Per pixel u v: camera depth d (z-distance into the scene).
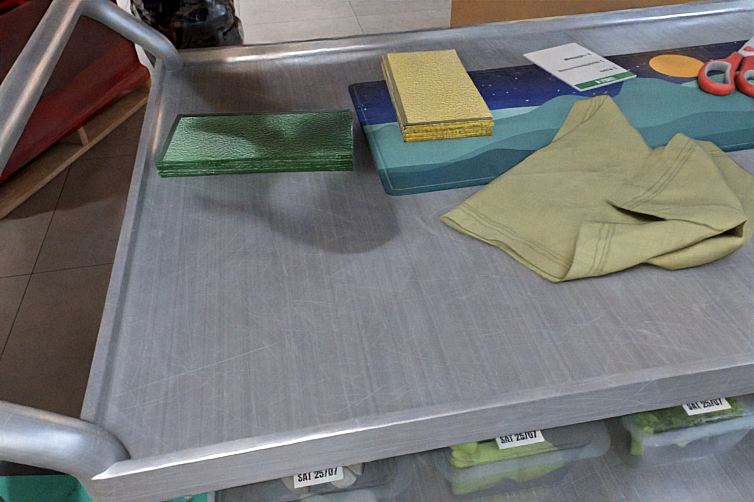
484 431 0.352
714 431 0.680
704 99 0.632
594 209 0.475
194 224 0.490
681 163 0.494
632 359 0.380
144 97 2.497
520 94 0.649
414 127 0.568
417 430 0.338
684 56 0.714
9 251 1.798
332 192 0.521
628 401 0.361
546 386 0.346
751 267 0.442
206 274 0.444
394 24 3.136
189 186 0.531
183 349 0.391
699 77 0.653
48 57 0.513
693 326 0.400
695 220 0.420
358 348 0.389
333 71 0.706
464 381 0.368
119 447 0.321
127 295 0.424
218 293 0.429
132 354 0.388
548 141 0.575
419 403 0.357
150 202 0.513
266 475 0.337
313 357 0.384
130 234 0.458
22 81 0.466
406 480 0.675
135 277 0.441
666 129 0.588
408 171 0.540
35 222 1.903
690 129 0.587
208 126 0.577
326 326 0.404
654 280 0.433
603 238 0.433
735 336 0.393
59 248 1.806
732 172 0.531
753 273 0.437
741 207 0.443
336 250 0.463
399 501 0.657
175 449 0.337
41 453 0.291
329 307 0.417
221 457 0.318
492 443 0.656
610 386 0.347
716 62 0.674
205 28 2.566
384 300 0.422
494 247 0.463
